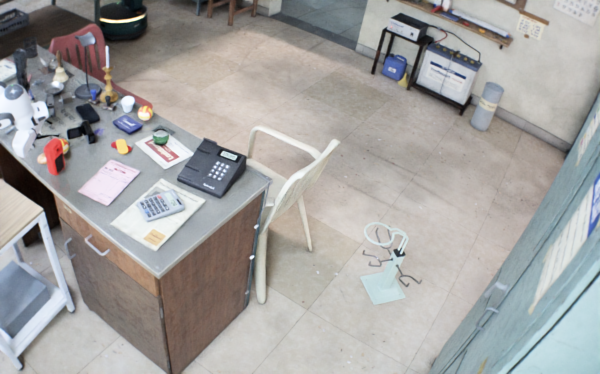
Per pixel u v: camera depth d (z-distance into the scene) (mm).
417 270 2776
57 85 2114
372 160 3531
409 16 4369
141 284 1567
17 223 1612
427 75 4359
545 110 4127
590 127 1232
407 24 4178
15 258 2301
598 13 3401
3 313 1780
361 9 6041
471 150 3878
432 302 2603
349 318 2444
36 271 2275
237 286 2143
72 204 1586
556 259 931
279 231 2844
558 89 3957
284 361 2188
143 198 1661
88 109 1998
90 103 2066
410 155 3663
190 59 4267
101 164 1772
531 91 4123
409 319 2491
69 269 2341
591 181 941
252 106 3817
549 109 4099
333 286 2594
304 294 2521
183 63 4191
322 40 5030
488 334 1265
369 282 2647
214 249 1751
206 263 1746
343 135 3714
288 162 3351
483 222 3203
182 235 1581
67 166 1727
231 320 2296
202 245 1651
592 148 1083
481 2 3980
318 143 3579
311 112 3889
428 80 4379
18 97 1329
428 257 2870
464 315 2558
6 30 3857
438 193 3365
